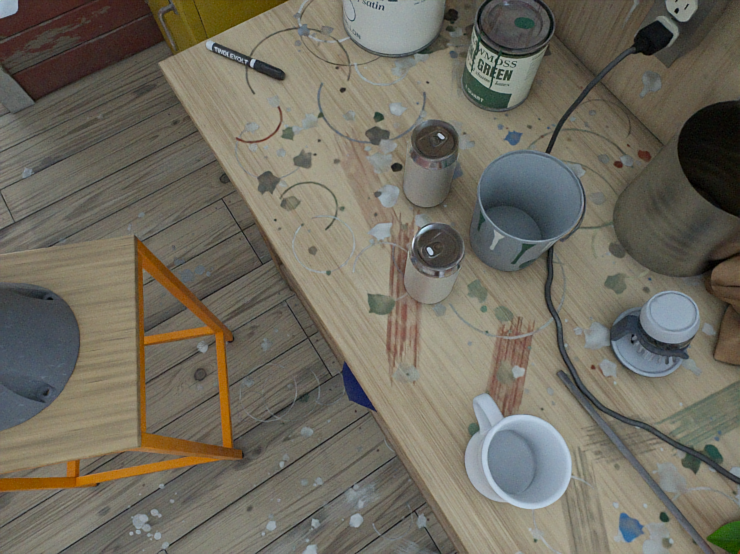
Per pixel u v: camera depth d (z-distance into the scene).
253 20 0.890
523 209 0.757
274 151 0.801
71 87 1.953
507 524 0.622
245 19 1.315
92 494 1.473
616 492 0.633
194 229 1.752
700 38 0.652
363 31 0.831
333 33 0.880
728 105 0.630
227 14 1.275
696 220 0.609
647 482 0.621
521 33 0.724
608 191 0.774
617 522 0.622
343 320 0.709
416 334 0.701
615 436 0.641
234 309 1.655
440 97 0.834
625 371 0.683
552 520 0.623
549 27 0.723
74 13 1.762
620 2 0.735
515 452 0.642
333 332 0.703
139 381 0.866
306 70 0.853
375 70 0.853
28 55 1.790
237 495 1.469
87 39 1.857
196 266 1.706
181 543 1.429
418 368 0.686
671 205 0.627
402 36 0.821
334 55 0.864
